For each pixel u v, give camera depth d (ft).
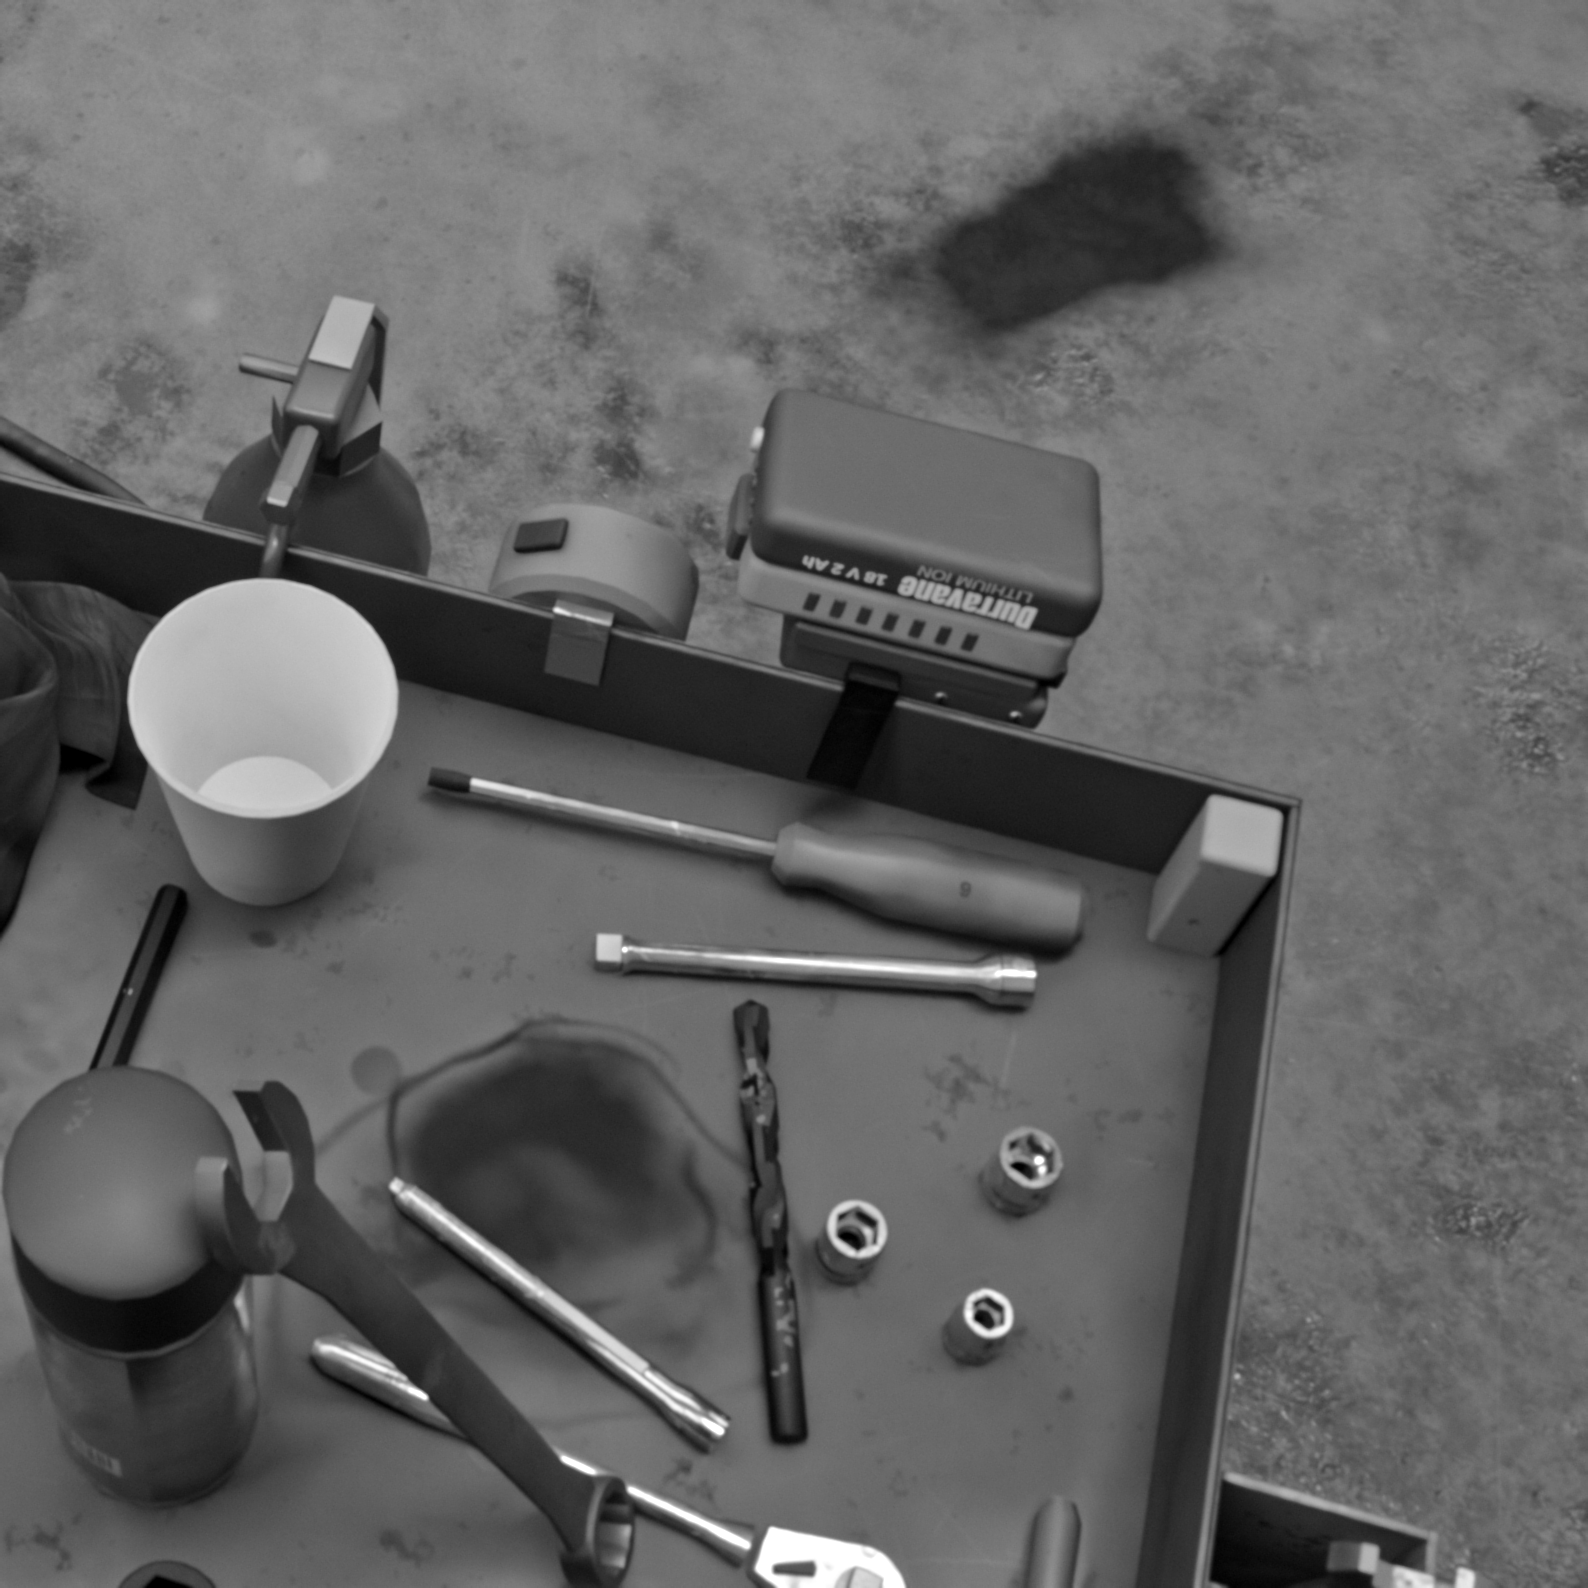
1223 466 6.229
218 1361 2.622
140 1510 3.001
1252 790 3.121
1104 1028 3.237
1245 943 3.165
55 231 6.709
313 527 3.479
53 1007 3.306
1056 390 6.353
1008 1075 3.212
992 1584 2.923
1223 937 3.227
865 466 3.152
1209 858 3.092
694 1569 2.944
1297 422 6.281
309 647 3.255
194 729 3.343
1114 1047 3.224
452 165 6.764
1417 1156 5.392
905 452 3.179
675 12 6.990
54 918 3.366
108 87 6.937
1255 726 5.889
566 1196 3.161
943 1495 2.972
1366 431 6.261
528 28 6.981
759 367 6.420
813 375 6.402
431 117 6.845
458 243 6.640
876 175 6.696
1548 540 6.095
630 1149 3.182
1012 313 6.467
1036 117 6.769
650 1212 3.143
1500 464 6.202
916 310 6.482
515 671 3.406
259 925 3.350
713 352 6.447
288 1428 3.039
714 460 6.293
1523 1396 5.146
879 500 3.114
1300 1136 5.423
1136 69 6.835
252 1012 3.292
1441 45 6.836
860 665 3.194
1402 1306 5.243
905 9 6.965
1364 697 5.914
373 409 3.459
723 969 3.264
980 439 3.212
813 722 3.286
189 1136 2.426
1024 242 6.571
